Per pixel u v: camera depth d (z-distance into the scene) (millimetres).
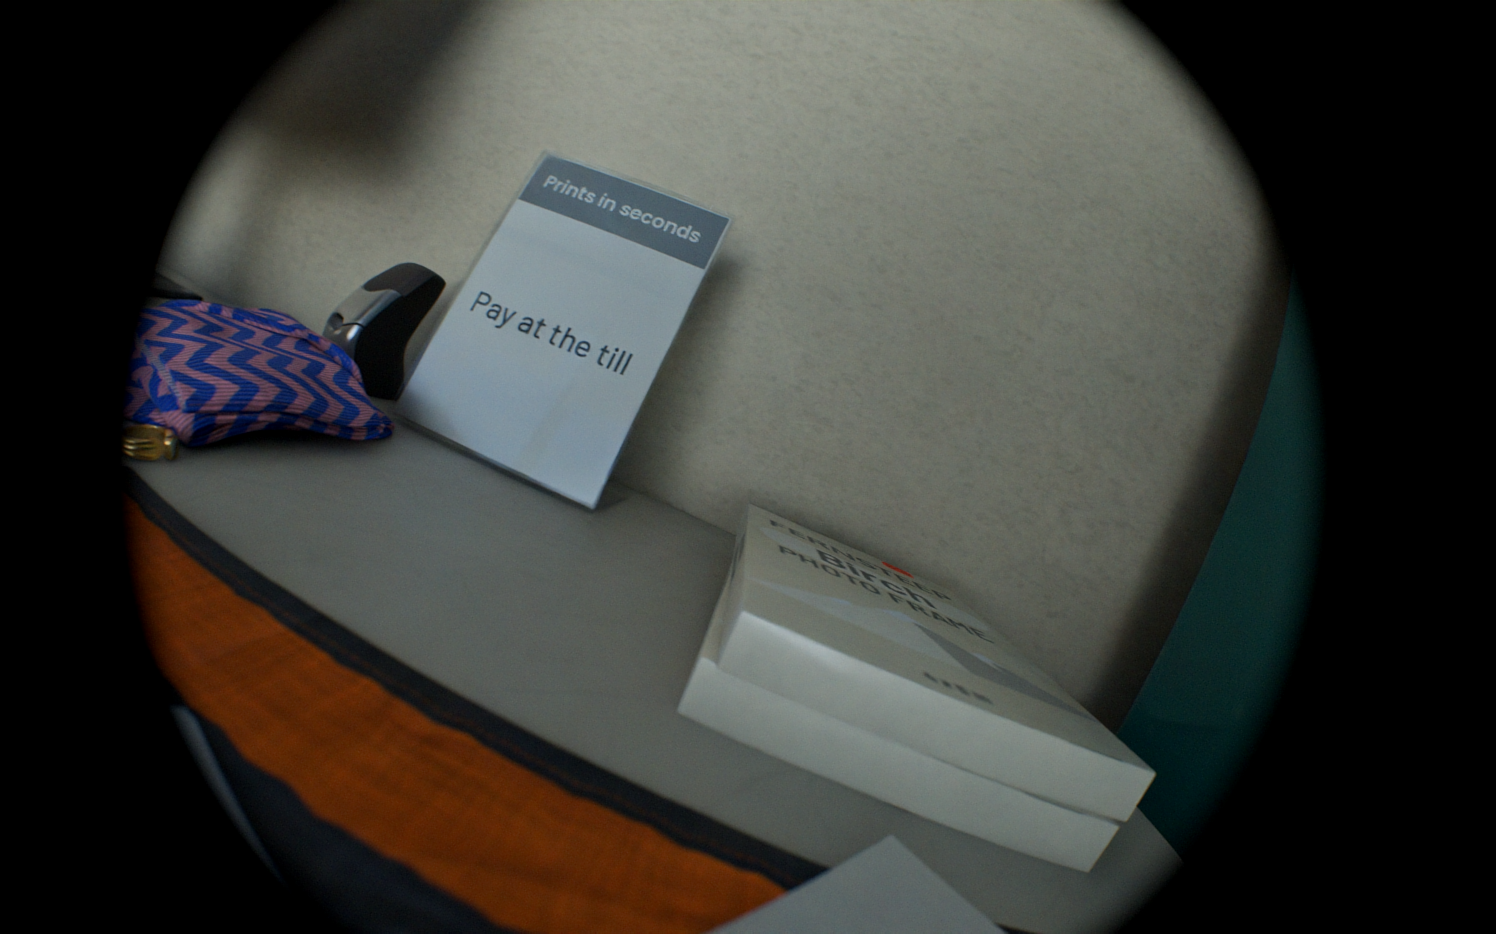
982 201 363
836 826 123
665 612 206
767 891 94
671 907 83
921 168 366
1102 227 355
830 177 374
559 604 176
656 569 249
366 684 102
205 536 118
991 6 351
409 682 109
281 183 422
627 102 385
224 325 210
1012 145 358
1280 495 252
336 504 172
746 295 385
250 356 189
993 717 136
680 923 80
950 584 383
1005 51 353
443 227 407
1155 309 354
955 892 110
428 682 112
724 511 397
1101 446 365
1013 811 136
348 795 76
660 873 89
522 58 392
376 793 79
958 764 137
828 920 91
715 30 375
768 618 138
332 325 312
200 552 111
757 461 392
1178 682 279
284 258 425
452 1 395
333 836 68
